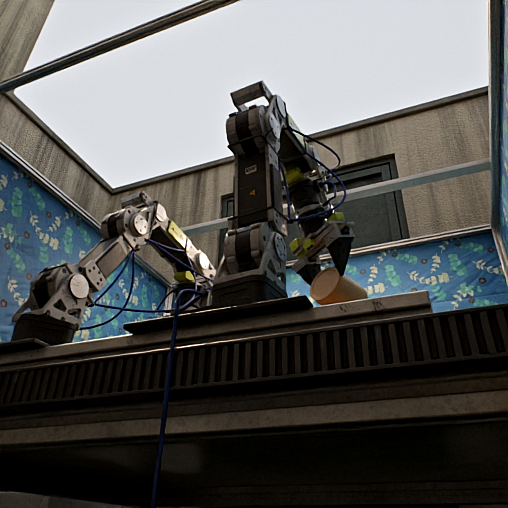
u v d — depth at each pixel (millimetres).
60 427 548
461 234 1563
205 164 2665
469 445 781
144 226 1016
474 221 1893
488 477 1119
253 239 671
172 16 938
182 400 506
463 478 1141
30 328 729
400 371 407
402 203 2088
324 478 1185
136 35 979
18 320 742
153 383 487
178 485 1391
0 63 2464
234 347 469
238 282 624
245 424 466
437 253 1579
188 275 1153
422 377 426
